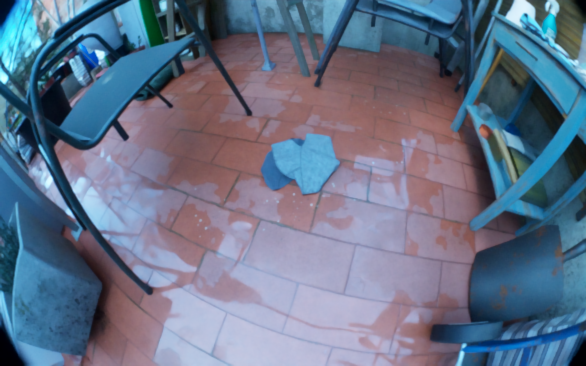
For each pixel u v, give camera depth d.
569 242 0.199
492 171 0.465
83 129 0.323
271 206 0.637
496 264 0.364
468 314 0.376
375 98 0.947
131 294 0.457
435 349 0.341
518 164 0.418
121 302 0.434
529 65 0.239
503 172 0.459
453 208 0.587
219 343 0.402
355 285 0.487
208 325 0.430
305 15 0.976
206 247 0.565
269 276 0.515
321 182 0.650
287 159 0.692
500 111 0.776
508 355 0.166
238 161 0.748
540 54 0.177
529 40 0.202
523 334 0.169
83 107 0.398
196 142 0.825
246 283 0.504
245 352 0.391
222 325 0.434
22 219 0.189
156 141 0.857
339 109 0.899
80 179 0.759
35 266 0.160
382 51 1.342
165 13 1.059
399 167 0.698
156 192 0.686
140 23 1.301
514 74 0.570
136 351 0.342
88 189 0.713
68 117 0.402
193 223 0.611
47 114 0.865
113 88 0.399
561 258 0.148
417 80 1.079
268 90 1.017
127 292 0.459
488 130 0.549
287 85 1.036
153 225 0.606
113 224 0.605
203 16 1.118
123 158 0.813
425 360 0.328
